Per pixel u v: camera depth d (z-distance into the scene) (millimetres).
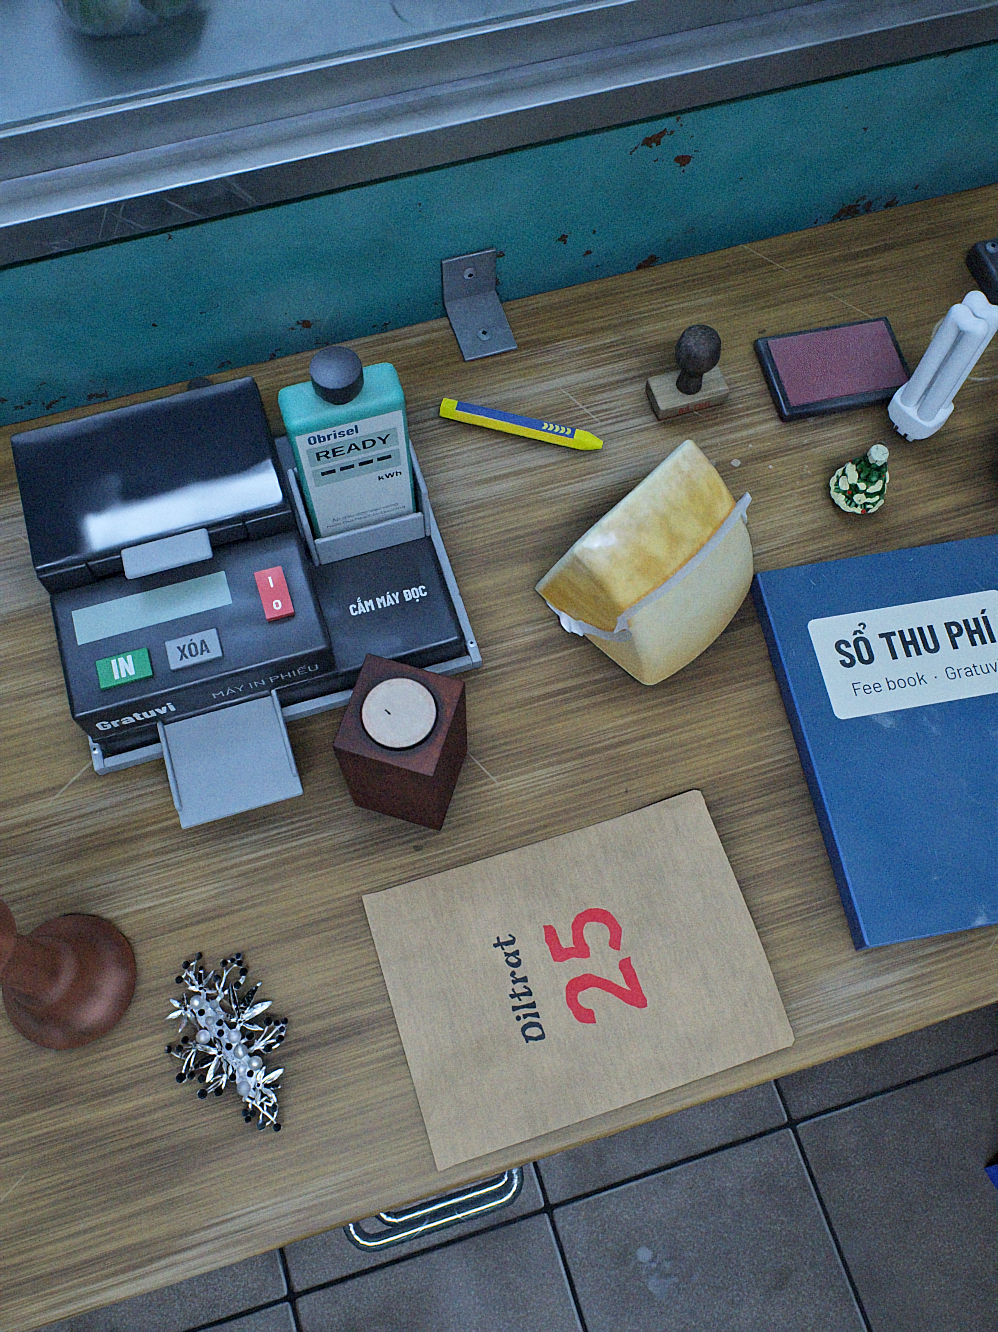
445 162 712
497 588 760
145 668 651
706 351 751
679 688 735
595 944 672
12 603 752
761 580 742
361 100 677
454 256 808
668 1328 1268
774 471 796
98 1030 644
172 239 717
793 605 736
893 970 671
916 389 756
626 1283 1284
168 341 798
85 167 670
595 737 722
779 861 694
